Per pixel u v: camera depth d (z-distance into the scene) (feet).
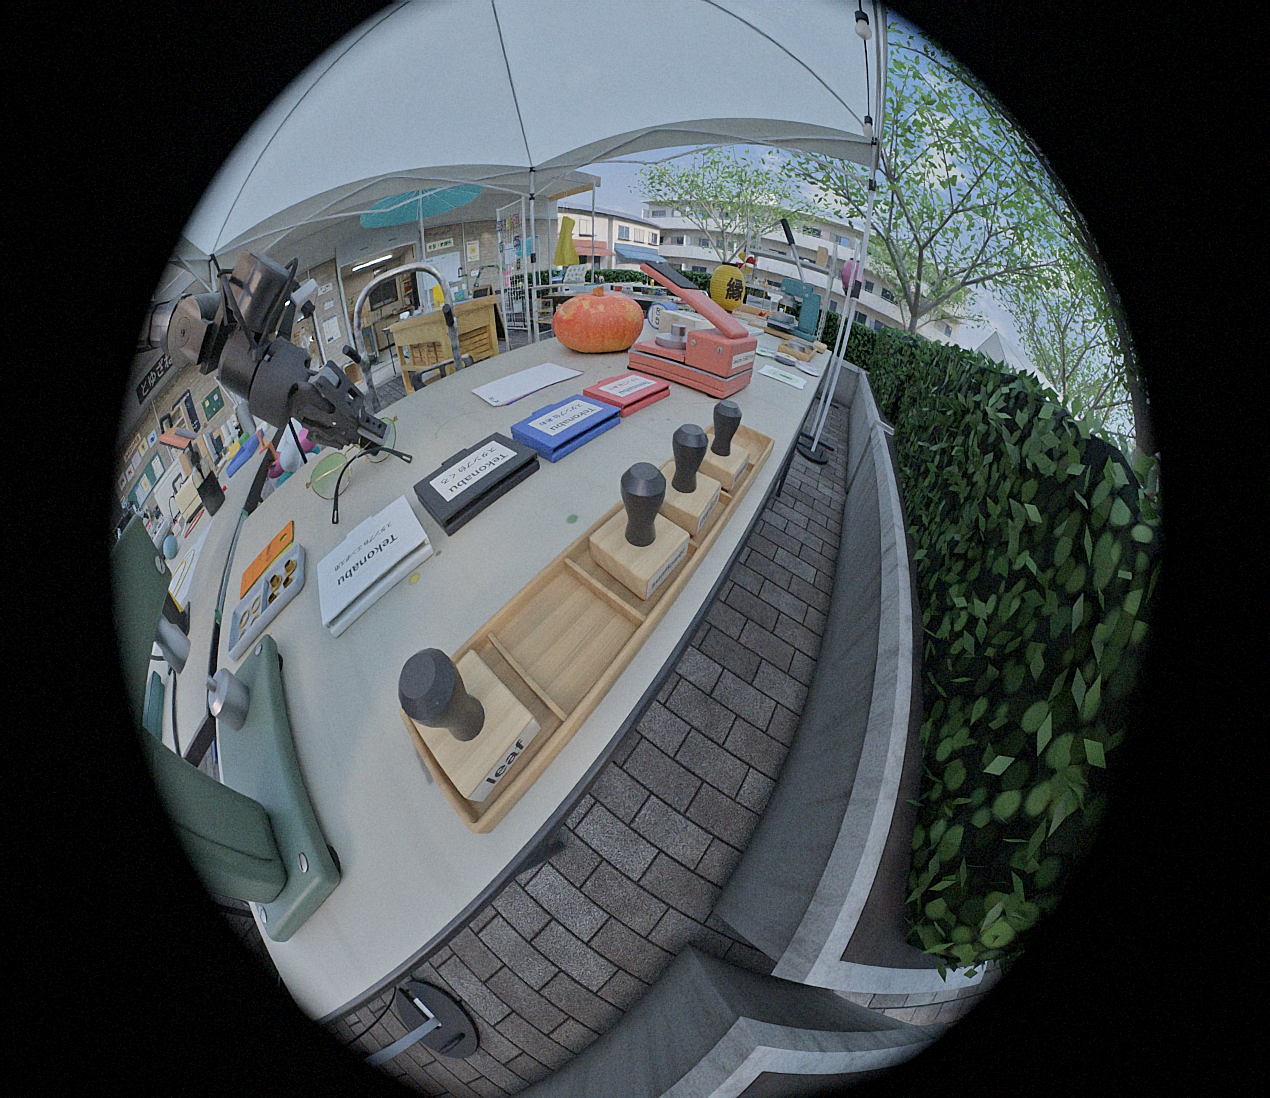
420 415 1.122
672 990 0.739
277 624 0.381
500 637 0.468
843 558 3.535
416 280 13.500
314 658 0.368
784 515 4.440
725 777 2.123
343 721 0.314
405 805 0.266
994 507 0.796
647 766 2.198
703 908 1.372
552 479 0.782
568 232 6.348
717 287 3.947
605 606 0.525
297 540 0.575
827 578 3.618
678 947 1.145
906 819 0.668
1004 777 0.273
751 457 0.896
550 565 0.532
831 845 0.875
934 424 1.695
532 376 1.353
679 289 1.122
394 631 0.454
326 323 8.368
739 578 3.582
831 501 4.814
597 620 0.506
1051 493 0.377
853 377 8.258
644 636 0.464
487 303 5.717
